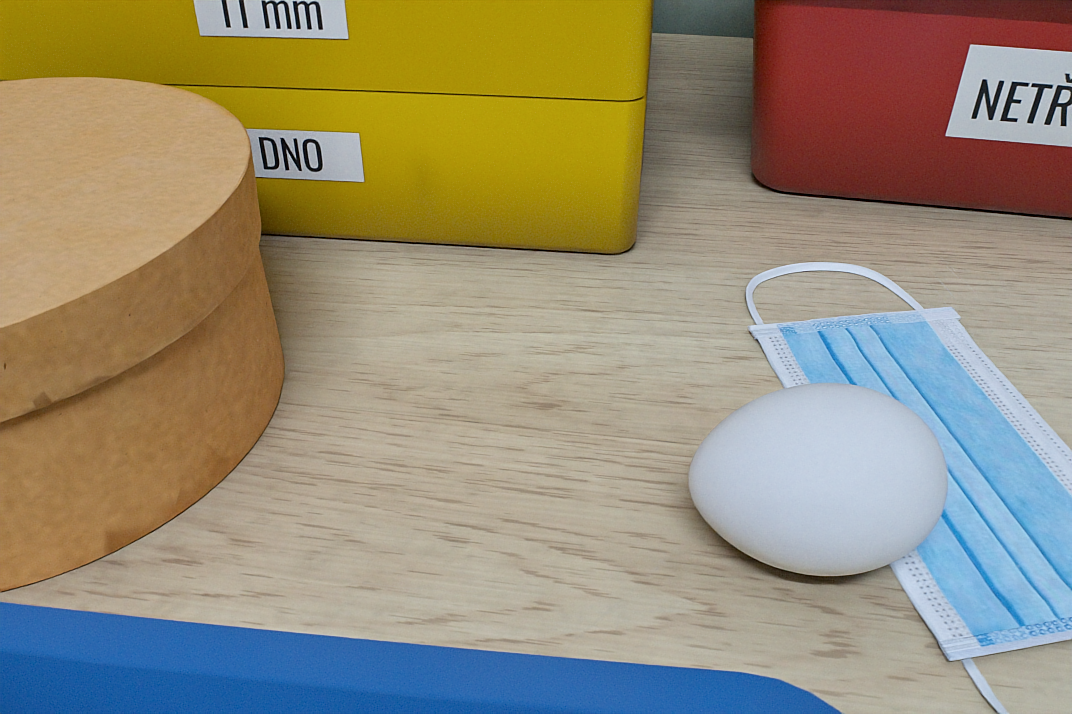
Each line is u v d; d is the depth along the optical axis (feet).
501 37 0.979
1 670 0.486
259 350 0.847
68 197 0.746
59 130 0.855
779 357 0.951
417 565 0.740
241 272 0.780
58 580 0.728
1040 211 1.183
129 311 0.665
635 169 1.057
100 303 0.643
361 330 0.999
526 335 0.990
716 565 0.738
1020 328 0.996
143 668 0.474
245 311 0.812
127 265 0.660
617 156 1.040
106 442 0.702
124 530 0.747
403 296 1.052
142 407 0.715
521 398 0.906
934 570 0.729
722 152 1.352
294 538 0.764
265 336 0.865
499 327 1.002
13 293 0.632
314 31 0.998
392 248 1.137
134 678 0.477
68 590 0.720
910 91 1.113
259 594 0.718
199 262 0.714
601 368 0.944
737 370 0.940
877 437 0.650
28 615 0.497
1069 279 1.075
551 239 1.111
